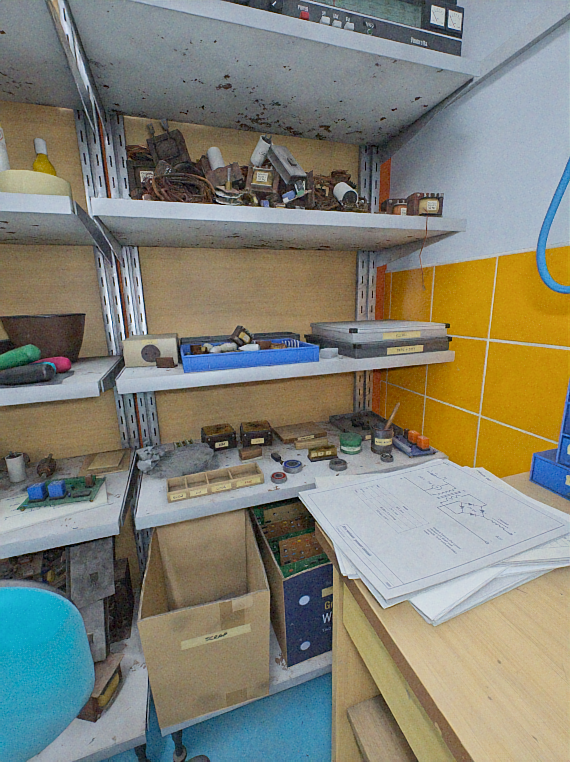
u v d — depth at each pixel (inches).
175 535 39.47
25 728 11.65
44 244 33.65
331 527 17.31
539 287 28.32
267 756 33.35
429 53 27.10
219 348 30.27
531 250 28.69
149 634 26.87
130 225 26.76
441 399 40.11
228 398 43.81
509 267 30.63
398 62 27.25
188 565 40.55
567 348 26.79
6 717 11.21
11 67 26.58
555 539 16.15
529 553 15.38
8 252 33.69
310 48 25.47
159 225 27.03
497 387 32.92
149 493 30.77
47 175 21.71
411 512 18.35
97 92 30.07
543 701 10.53
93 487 31.05
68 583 32.11
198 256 39.18
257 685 31.28
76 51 32.01
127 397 39.37
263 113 34.05
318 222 27.15
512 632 12.71
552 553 15.34
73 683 12.11
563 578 15.06
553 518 17.55
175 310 39.62
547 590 14.47
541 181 27.67
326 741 34.36
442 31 28.32
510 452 32.26
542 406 29.00
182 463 33.48
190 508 28.41
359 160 42.55
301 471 33.98
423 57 27.01
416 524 17.34
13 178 21.03
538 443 29.63
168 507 28.56
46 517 27.40
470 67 28.41
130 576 41.51
